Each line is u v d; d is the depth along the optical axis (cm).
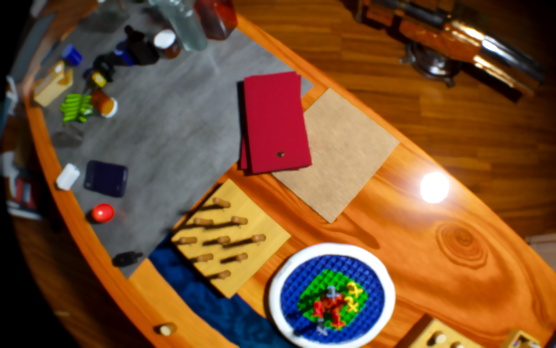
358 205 58.3
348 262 53.7
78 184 55.3
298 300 49.8
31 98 63.3
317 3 173.6
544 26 188.1
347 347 46.1
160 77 66.1
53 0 187.3
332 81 67.4
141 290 48.9
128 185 56.5
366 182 59.6
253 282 52.0
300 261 52.0
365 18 170.8
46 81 57.6
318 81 67.3
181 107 63.5
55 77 58.0
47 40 165.3
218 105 64.0
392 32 168.0
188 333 46.6
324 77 67.7
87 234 51.6
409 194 59.4
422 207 58.5
